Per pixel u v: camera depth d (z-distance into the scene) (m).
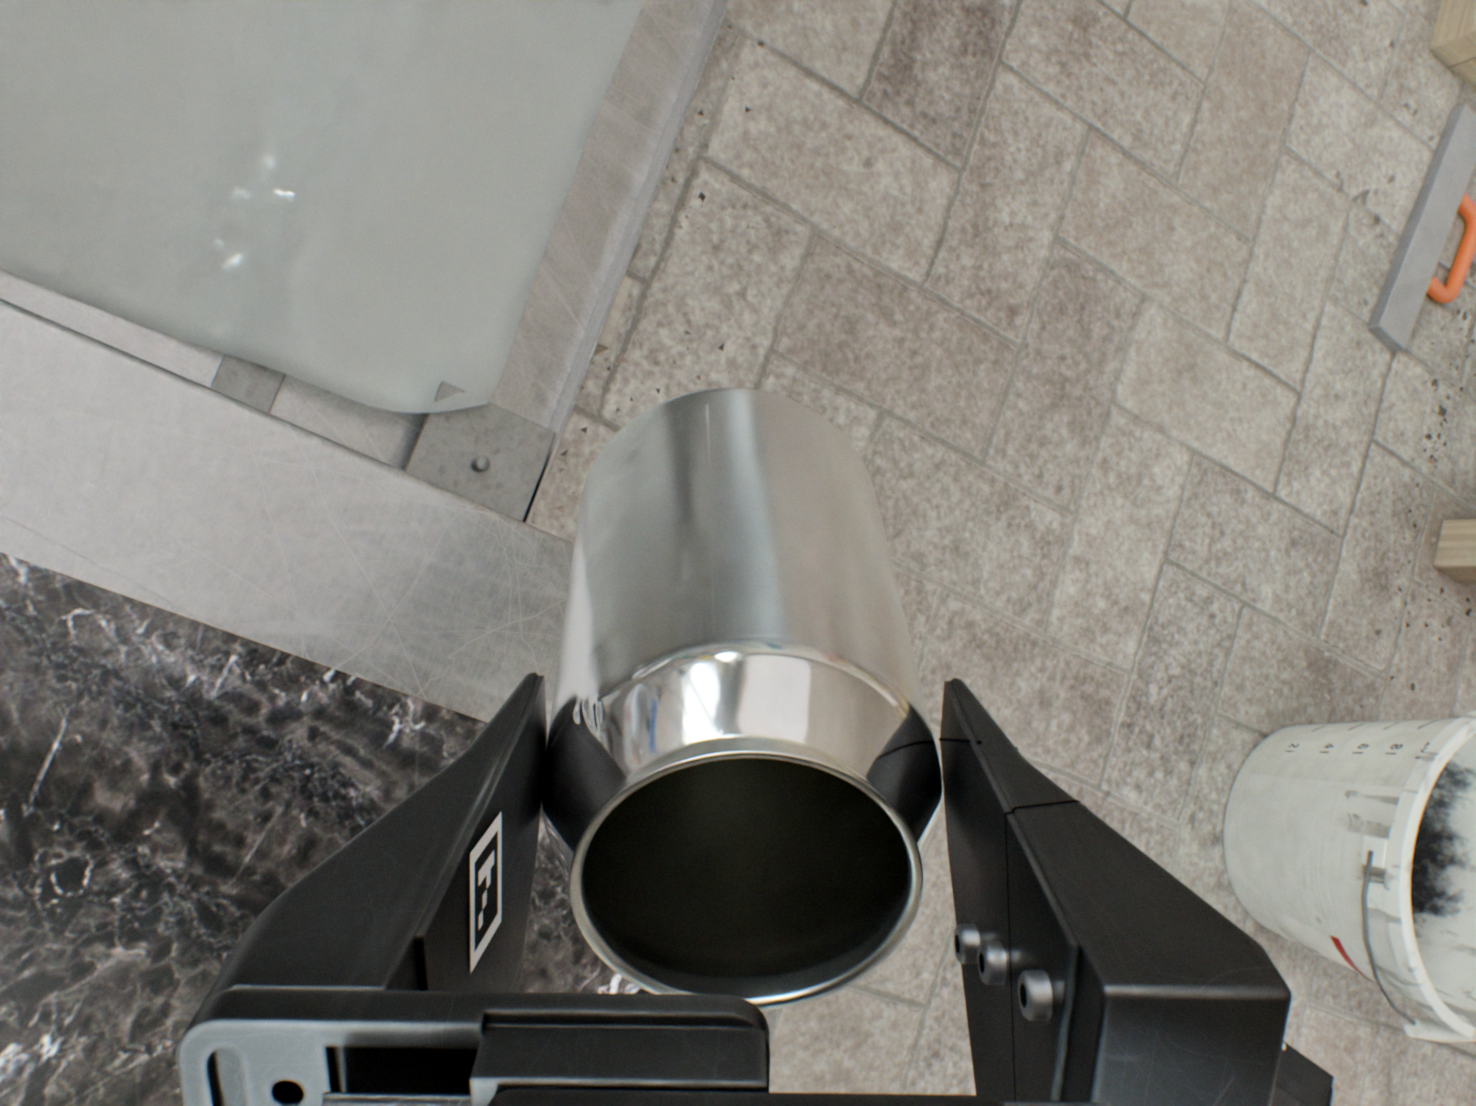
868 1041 1.110
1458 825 1.314
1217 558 1.308
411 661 0.330
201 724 0.305
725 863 0.237
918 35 1.151
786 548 0.210
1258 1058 0.134
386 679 0.327
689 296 1.044
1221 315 1.316
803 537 0.214
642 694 0.185
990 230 1.184
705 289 1.051
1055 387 1.216
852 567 0.215
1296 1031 1.348
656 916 0.222
